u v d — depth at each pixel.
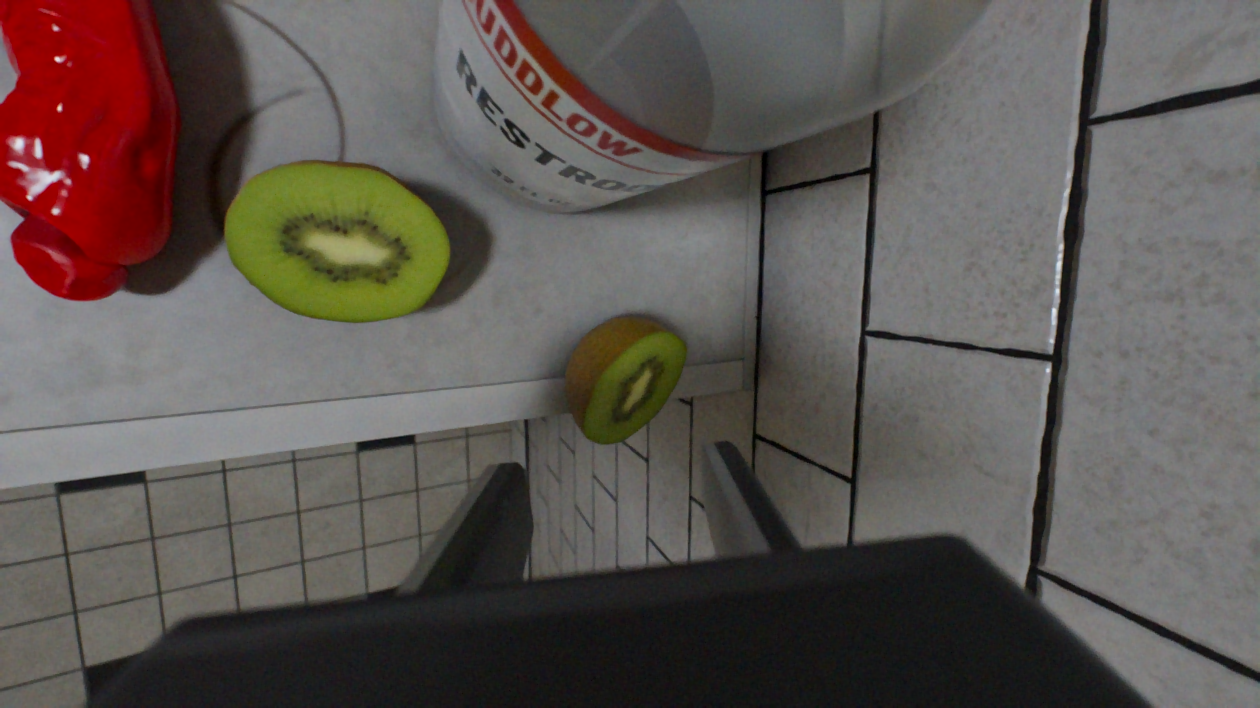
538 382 0.215
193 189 0.155
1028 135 0.159
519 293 0.206
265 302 0.167
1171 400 0.132
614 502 0.520
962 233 0.179
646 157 0.107
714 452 0.111
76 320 0.146
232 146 0.158
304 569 0.905
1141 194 0.135
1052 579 0.159
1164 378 0.133
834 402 0.238
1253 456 0.119
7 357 0.140
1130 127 0.136
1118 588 0.144
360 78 0.172
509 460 1.063
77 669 0.775
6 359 0.140
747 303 0.264
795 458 0.265
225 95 0.156
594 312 0.223
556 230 0.211
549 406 0.218
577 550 0.655
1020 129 0.161
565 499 0.698
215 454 0.165
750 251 0.261
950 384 0.186
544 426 0.794
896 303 0.205
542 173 0.144
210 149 0.156
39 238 0.123
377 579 0.965
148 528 0.795
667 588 0.051
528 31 0.082
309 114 0.166
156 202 0.134
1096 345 0.146
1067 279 0.151
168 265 0.154
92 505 0.761
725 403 0.323
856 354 0.225
